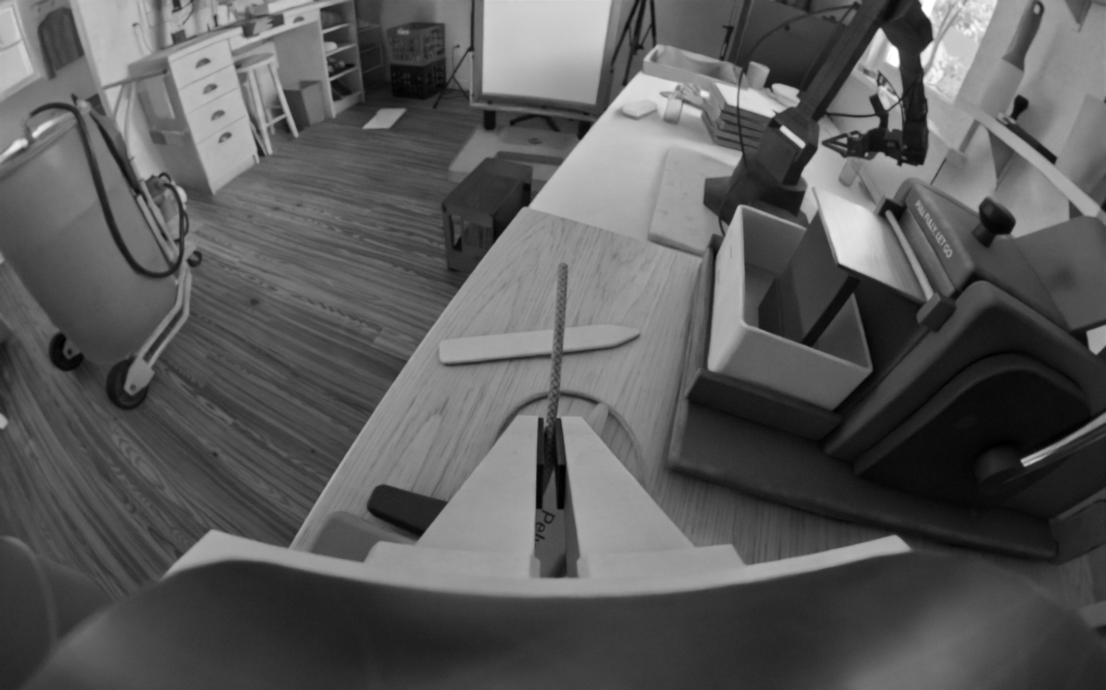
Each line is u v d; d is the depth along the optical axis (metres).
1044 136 0.334
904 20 0.363
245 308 1.396
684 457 0.218
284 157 2.202
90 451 0.901
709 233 0.597
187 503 0.899
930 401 0.160
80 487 0.814
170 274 1.155
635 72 2.584
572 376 0.275
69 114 0.669
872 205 0.819
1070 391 0.107
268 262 1.573
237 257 1.580
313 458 1.069
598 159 0.743
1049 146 0.325
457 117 2.660
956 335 0.135
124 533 0.782
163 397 1.097
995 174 0.451
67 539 0.695
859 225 0.188
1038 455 0.123
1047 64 0.299
